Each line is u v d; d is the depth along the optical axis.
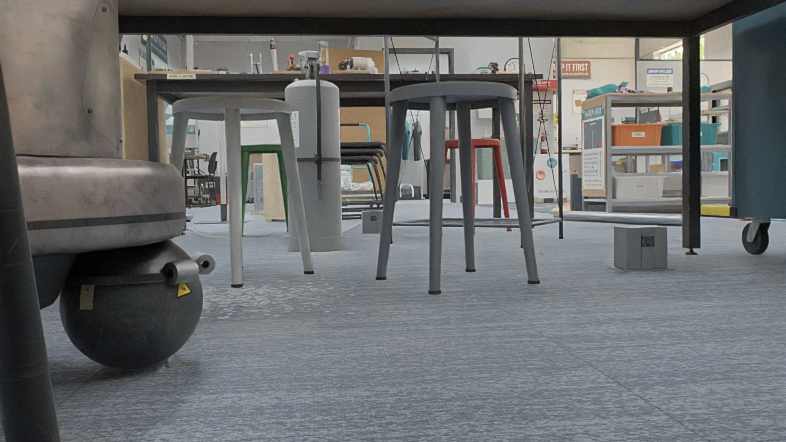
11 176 0.268
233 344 0.973
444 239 2.844
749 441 0.573
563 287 1.452
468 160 1.688
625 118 12.325
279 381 0.780
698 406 0.665
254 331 1.060
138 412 0.680
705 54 10.623
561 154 2.710
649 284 1.471
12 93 0.611
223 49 11.839
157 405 0.701
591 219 3.903
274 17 1.874
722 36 10.172
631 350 0.893
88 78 0.690
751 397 0.689
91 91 0.695
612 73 12.690
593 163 4.574
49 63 0.641
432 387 0.745
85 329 0.768
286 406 0.689
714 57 10.387
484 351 0.903
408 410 0.670
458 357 0.874
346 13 1.858
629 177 4.441
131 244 0.717
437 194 1.405
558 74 2.699
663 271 1.682
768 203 1.873
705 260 1.900
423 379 0.777
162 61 10.268
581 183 4.853
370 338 0.994
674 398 0.691
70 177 0.640
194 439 0.603
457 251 2.305
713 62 9.638
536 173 7.794
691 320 1.079
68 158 0.657
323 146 2.366
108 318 0.761
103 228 0.672
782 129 1.810
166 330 0.793
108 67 0.731
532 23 1.961
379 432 0.611
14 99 0.612
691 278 1.550
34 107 0.628
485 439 0.589
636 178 4.457
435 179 1.408
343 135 8.882
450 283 1.545
